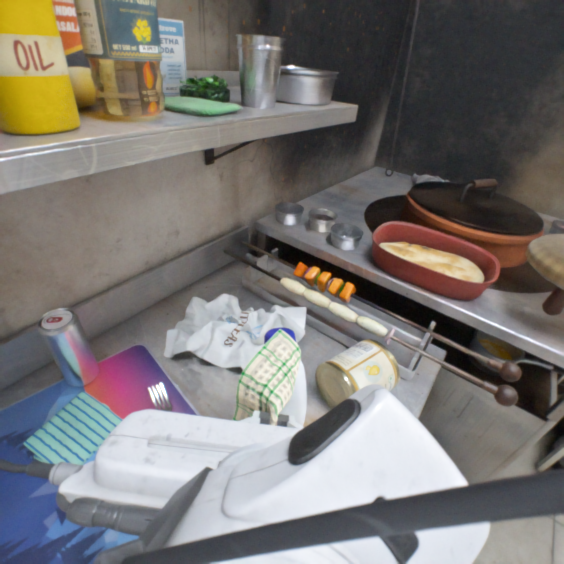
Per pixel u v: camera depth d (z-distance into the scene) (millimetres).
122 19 250
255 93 420
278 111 421
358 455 99
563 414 630
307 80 476
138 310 715
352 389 493
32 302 535
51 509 398
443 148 1334
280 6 697
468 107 1216
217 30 602
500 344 795
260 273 851
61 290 569
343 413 113
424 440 105
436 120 1304
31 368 562
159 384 570
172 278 761
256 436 200
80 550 367
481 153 1257
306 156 1042
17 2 194
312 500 93
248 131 376
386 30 1118
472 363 771
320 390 576
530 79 1067
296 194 1091
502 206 894
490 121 1192
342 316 681
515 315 660
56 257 539
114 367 591
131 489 151
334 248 833
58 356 494
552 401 692
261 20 673
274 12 691
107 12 244
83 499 139
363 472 98
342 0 857
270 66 403
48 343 477
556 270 547
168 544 87
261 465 110
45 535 375
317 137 1048
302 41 801
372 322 652
